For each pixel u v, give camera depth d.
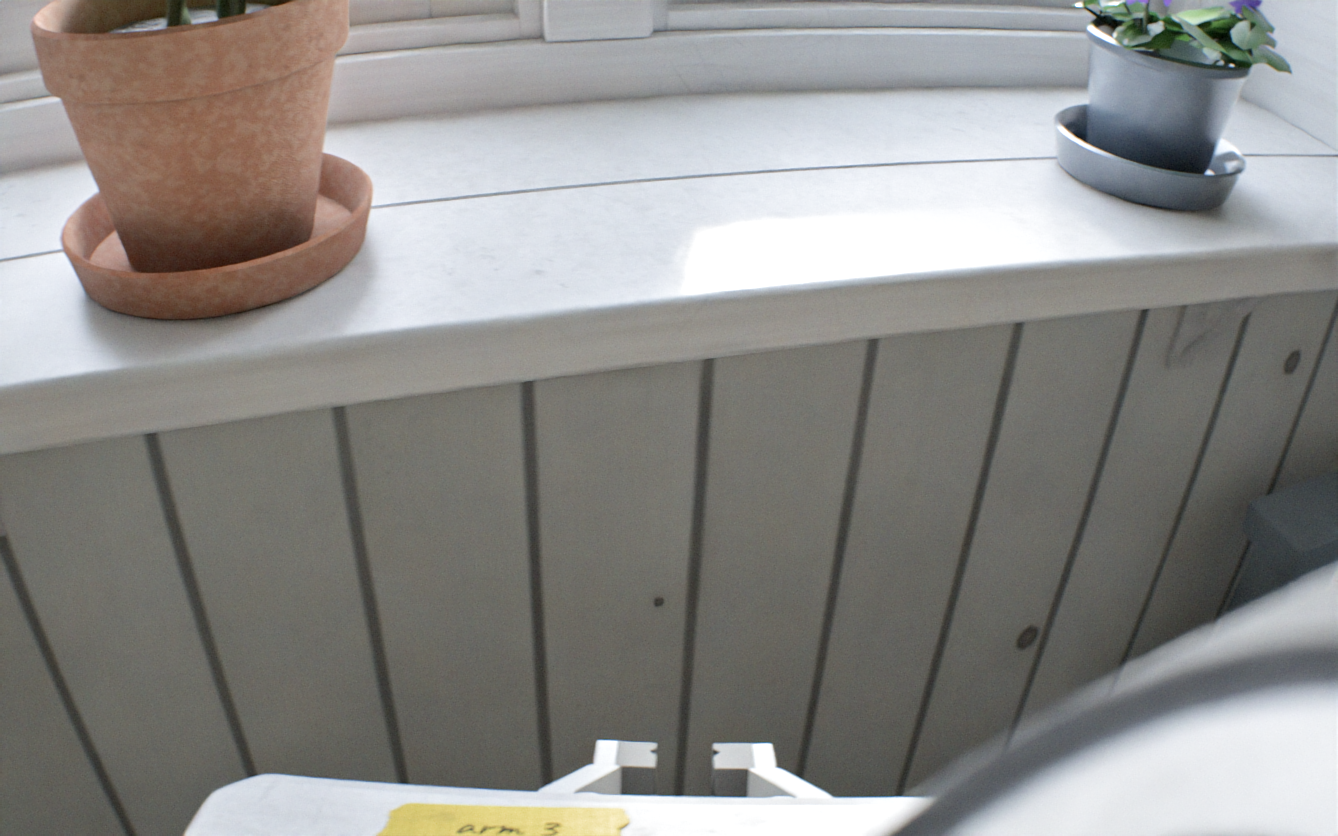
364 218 0.450
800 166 0.557
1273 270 0.525
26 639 0.576
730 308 0.446
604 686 0.727
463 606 0.654
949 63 0.679
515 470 0.611
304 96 0.404
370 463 0.581
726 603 0.716
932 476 0.705
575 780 0.256
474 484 0.608
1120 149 0.549
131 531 0.560
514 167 0.543
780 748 0.821
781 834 0.217
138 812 0.677
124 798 0.666
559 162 0.550
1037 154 0.595
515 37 0.607
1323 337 0.750
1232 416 0.766
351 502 0.591
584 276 0.451
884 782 0.891
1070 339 0.675
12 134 0.536
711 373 0.612
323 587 0.617
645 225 0.492
